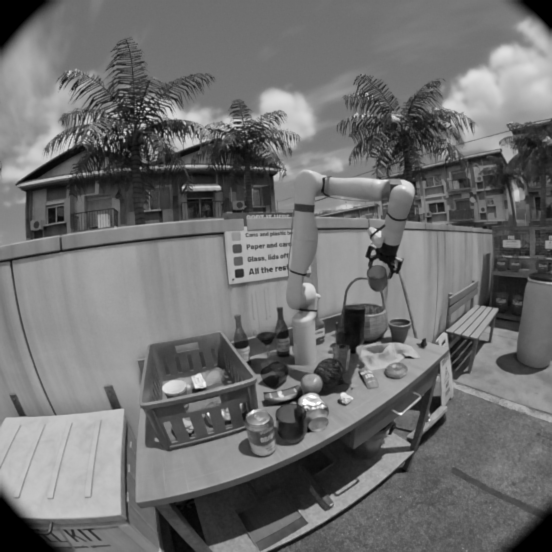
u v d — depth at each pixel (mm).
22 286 520
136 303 768
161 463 379
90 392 664
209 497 723
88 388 661
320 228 1147
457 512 538
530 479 476
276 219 1023
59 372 598
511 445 758
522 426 843
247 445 468
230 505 689
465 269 2293
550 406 842
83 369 655
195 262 874
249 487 762
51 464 337
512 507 401
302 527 573
